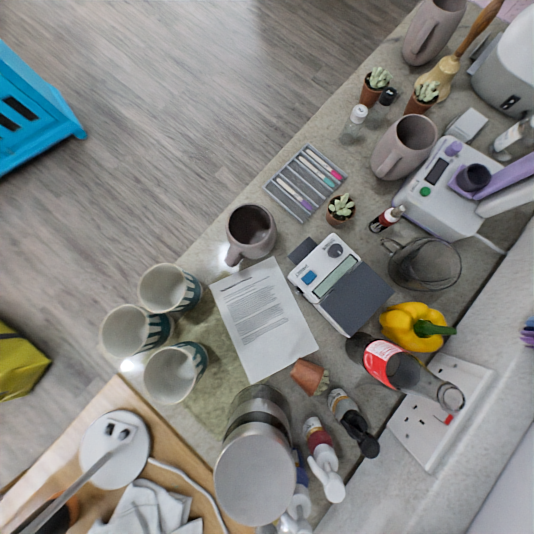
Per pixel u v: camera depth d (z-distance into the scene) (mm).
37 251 1371
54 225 1399
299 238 439
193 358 307
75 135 1455
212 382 392
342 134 477
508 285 327
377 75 437
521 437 235
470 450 233
